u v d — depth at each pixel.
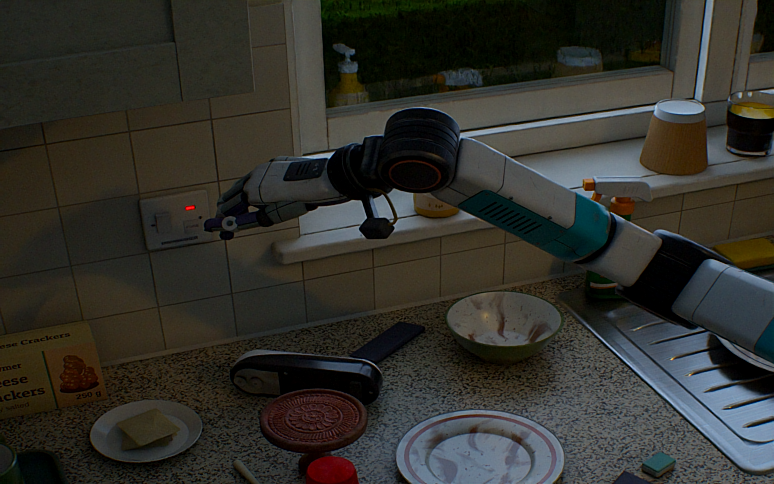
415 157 1.032
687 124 1.686
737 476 1.319
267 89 1.413
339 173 1.087
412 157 1.033
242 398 1.480
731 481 1.311
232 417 1.442
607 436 1.397
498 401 1.468
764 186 1.818
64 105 1.007
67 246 1.432
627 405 1.455
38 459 1.340
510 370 1.532
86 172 1.386
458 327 1.577
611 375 1.517
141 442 1.358
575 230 1.116
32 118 1.003
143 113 1.371
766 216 1.859
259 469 1.347
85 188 1.397
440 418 1.411
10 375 1.405
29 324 1.474
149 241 1.461
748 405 1.455
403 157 1.034
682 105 1.719
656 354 1.569
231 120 1.419
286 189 1.115
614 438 1.393
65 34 0.979
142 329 1.543
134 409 1.441
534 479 1.305
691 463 1.344
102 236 1.443
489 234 1.668
